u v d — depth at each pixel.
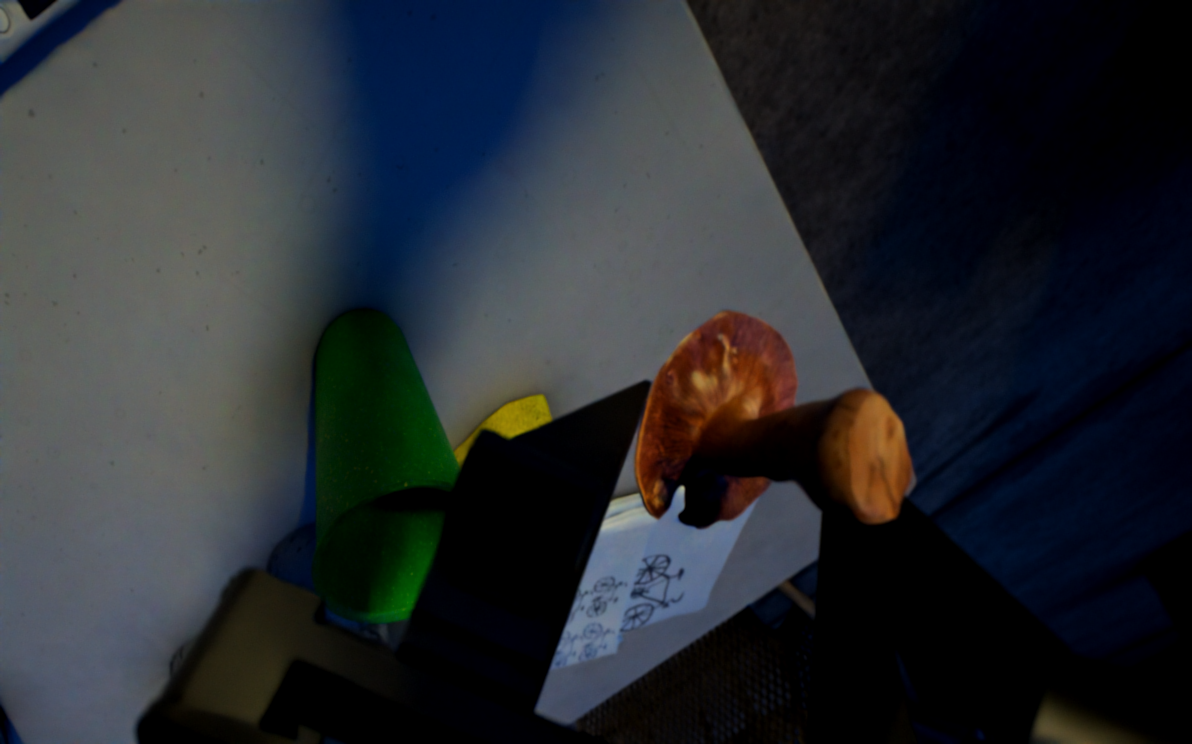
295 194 0.283
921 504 2.251
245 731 0.075
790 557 0.632
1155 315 1.764
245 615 0.089
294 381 0.354
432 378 0.374
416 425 0.293
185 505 0.404
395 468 0.277
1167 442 2.316
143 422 0.352
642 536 0.511
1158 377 1.993
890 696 0.125
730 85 1.068
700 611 0.675
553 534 0.092
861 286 1.453
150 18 0.229
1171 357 1.929
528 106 0.278
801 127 1.148
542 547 0.093
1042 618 3.464
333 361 0.319
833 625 0.131
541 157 0.295
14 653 0.475
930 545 0.115
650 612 0.632
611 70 0.275
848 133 1.176
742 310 0.388
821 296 0.393
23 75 0.233
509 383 0.390
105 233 0.278
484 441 0.096
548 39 0.261
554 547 0.092
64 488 0.374
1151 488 2.569
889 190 1.284
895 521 0.119
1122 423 2.149
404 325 0.344
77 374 0.323
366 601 0.340
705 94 0.290
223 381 0.345
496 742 0.082
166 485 0.389
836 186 1.251
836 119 1.151
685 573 0.587
